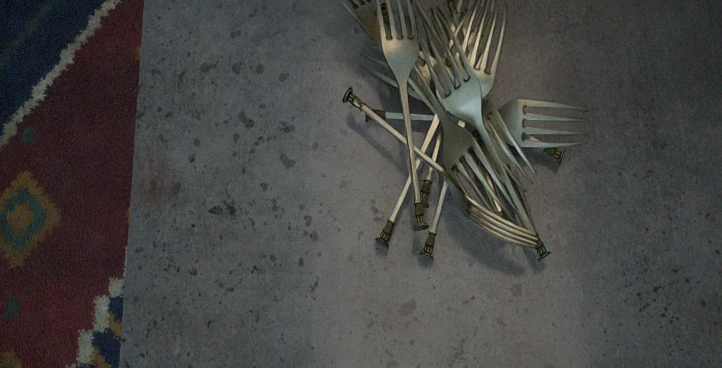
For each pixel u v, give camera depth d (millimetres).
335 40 723
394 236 672
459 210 678
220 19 729
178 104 705
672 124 700
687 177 686
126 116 1640
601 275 663
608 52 720
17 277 1544
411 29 684
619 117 702
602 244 670
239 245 670
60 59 1676
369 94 708
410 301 657
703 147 694
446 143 665
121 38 1689
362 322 652
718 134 697
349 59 718
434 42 709
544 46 721
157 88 710
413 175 657
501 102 706
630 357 644
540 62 717
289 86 710
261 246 670
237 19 729
